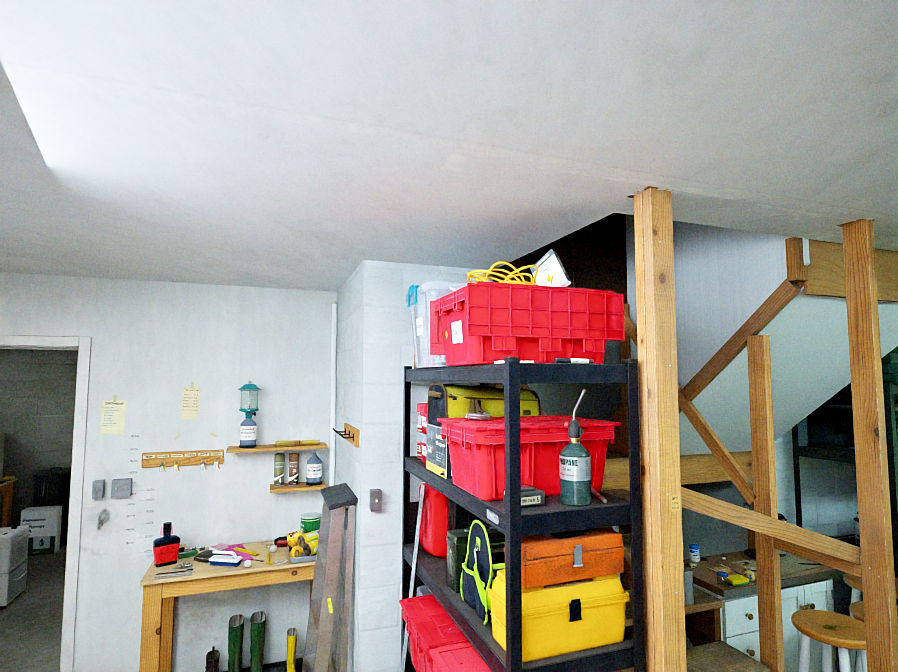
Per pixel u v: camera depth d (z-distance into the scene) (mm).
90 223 2041
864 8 850
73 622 2966
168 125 1249
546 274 1822
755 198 1746
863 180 1586
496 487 1651
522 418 1970
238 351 3386
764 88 1086
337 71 1029
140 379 3180
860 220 1987
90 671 2987
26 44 946
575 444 1620
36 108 1171
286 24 892
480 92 1103
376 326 2659
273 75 1043
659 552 1574
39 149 1381
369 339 2641
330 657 2885
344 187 1653
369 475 2592
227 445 3323
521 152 1396
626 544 2741
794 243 2235
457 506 2245
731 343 2528
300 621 3398
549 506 1580
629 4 843
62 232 2168
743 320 2519
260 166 1491
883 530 1883
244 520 3326
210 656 3130
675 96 1117
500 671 1501
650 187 1659
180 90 1097
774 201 1775
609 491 3143
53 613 4048
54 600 4285
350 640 2710
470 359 1694
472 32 912
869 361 1943
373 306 2664
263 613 3247
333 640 2894
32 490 5883
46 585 4594
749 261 2497
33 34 919
